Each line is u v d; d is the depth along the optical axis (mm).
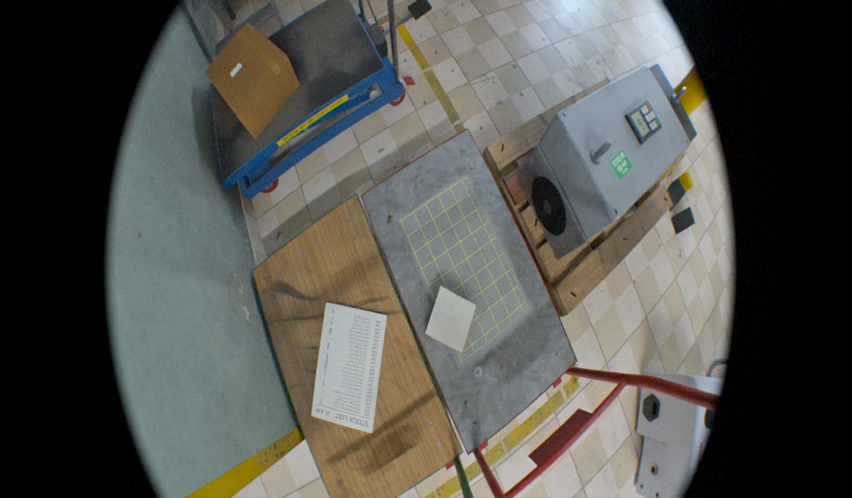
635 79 700
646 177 637
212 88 937
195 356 499
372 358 836
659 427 804
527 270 892
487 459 958
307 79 921
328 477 783
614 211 617
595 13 1367
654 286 1063
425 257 899
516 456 958
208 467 409
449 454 797
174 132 643
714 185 1166
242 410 593
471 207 928
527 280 887
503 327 859
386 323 867
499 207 930
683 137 668
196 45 922
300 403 823
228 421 526
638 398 979
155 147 533
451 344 788
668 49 1354
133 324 347
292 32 972
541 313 868
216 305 648
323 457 794
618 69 1283
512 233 914
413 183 946
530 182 914
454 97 1221
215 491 396
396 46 912
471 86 1233
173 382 407
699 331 1019
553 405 988
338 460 793
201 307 580
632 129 659
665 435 762
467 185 941
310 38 961
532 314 868
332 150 1177
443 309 805
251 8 1389
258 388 703
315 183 1151
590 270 933
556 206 823
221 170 865
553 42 1299
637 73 706
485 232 912
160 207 514
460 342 789
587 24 1342
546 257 942
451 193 936
